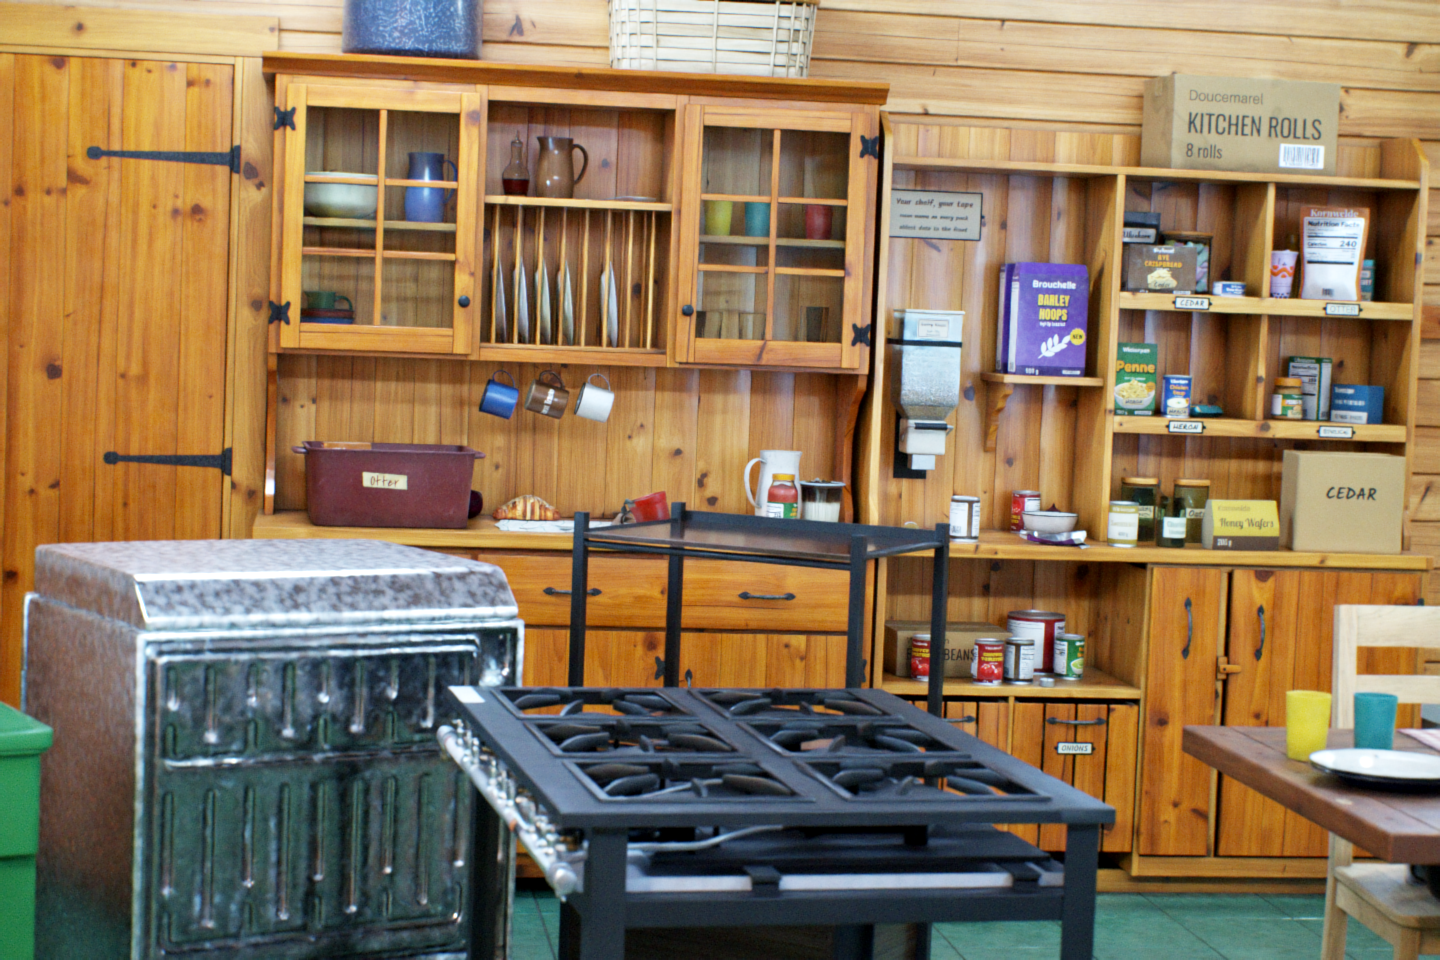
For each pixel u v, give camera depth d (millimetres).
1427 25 7297
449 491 6541
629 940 5486
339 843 4814
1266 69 7240
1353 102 7283
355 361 6928
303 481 6931
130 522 6870
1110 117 7188
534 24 6947
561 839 3717
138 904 4604
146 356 6846
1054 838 6841
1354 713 4504
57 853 4907
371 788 4840
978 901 3760
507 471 7005
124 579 4660
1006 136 7133
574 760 3951
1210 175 6929
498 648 4985
